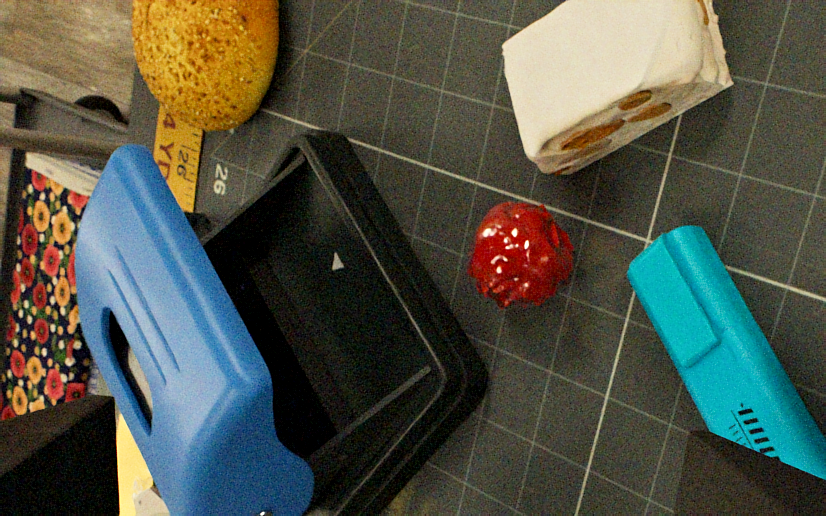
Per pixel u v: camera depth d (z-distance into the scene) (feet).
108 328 1.437
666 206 1.245
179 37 1.551
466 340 1.422
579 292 1.326
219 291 1.273
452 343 1.402
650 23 1.145
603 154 1.283
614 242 1.290
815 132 1.134
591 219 1.307
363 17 1.506
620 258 1.287
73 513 0.287
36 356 6.498
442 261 1.455
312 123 1.583
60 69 7.599
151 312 1.312
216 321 1.253
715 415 1.165
